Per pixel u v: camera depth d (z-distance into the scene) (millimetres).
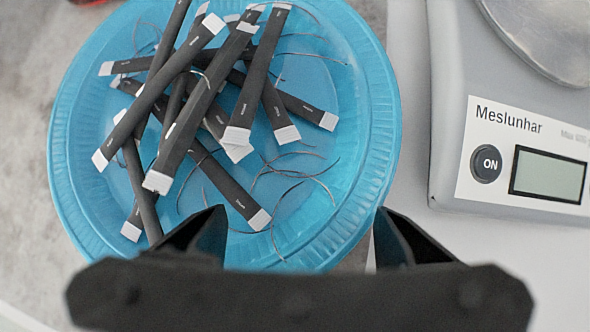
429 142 168
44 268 149
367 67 159
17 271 148
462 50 134
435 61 156
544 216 130
